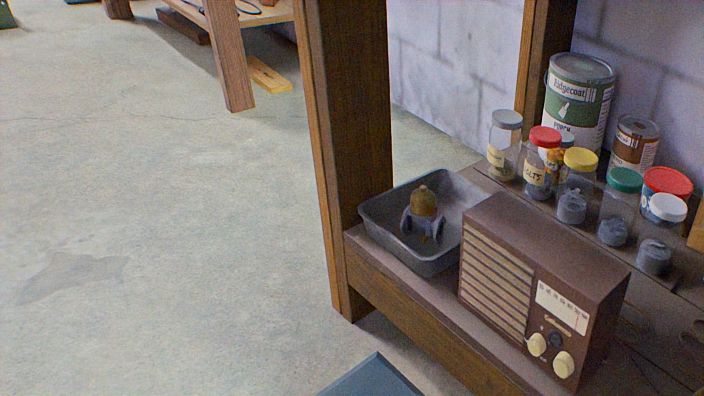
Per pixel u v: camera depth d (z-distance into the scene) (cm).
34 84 165.2
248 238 126.9
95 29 201.8
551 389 77.4
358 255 97.1
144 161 144.0
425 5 164.2
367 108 90.1
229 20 157.9
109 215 125.8
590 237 107.3
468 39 158.0
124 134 152.2
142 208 129.4
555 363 74.2
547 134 108.5
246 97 171.6
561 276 69.4
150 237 122.3
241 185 142.3
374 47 86.0
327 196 96.1
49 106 157.2
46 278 108.9
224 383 96.6
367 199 99.3
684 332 89.6
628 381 80.6
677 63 119.8
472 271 81.0
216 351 101.5
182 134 156.8
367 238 96.9
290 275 119.6
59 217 122.8
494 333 84.0
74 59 181.3
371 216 98.4
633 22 122.8
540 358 78.4
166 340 101.8
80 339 99.3
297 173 150.3
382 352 107.1
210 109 170.2
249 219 132.2
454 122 176.3
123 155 144.6
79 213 124.8
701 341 88.9
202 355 100.4
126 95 168.8
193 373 97.2
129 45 196.1
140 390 93.2
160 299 109.1
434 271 90.5
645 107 129.1
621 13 123.8
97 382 93.2
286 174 149.1
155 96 171.1
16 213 121.8
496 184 117.2
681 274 101.4
